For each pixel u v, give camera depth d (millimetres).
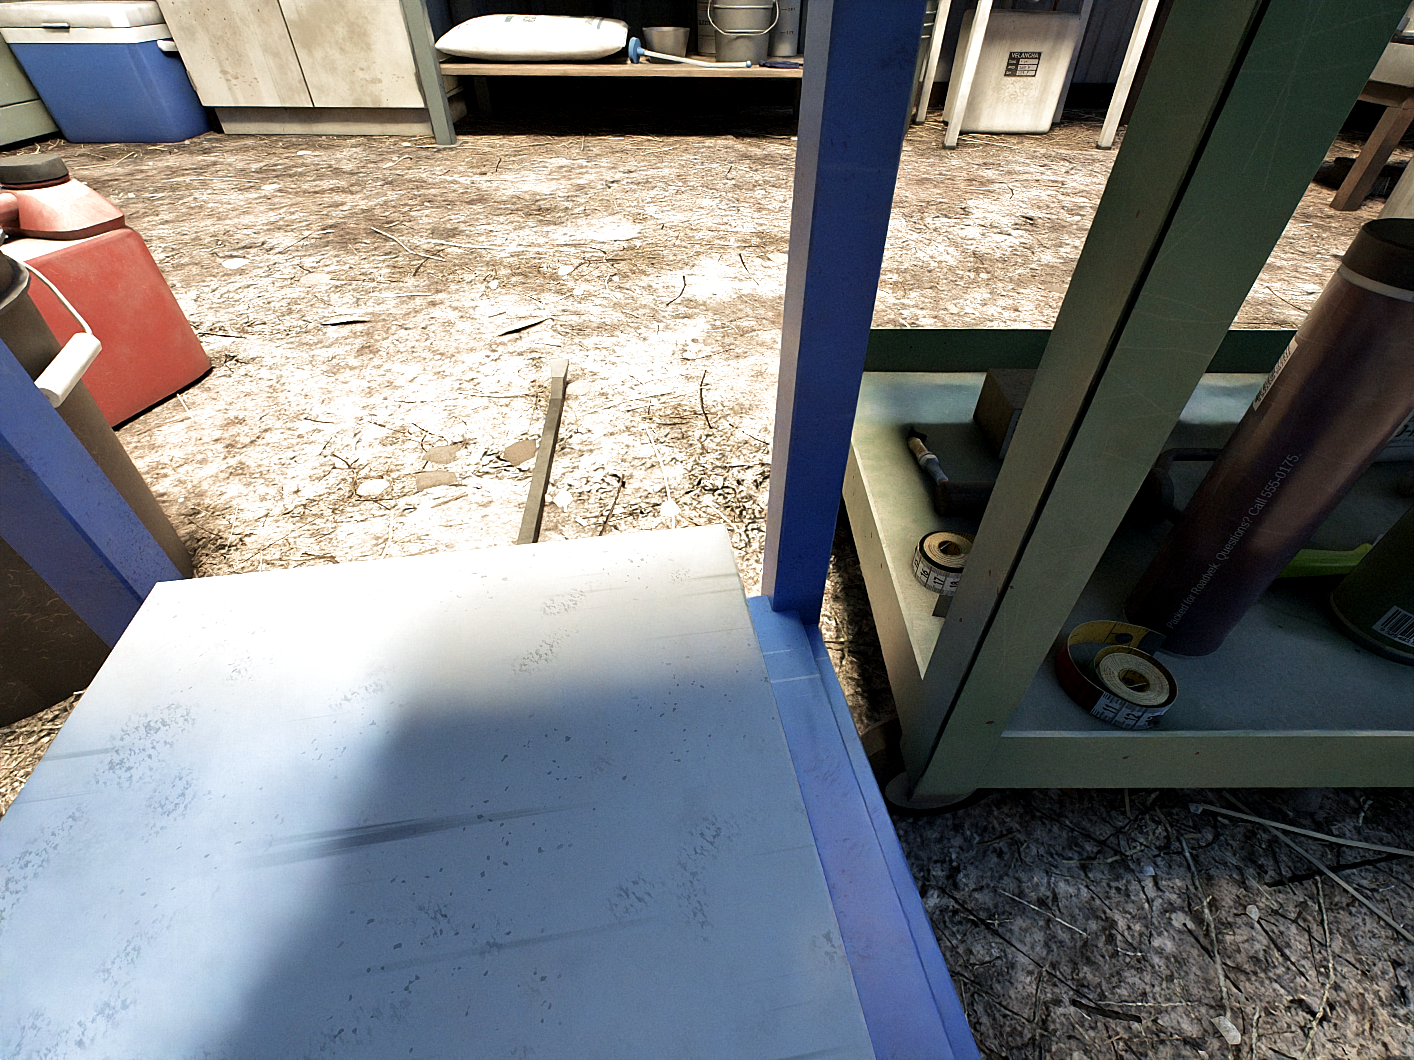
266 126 2158
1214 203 147
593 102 2639
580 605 264
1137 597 404
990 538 240
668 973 168
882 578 401
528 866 188
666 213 1532
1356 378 276
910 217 1522
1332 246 1386
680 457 782
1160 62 150
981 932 401
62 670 510
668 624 256
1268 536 329
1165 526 488
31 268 539
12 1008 162
